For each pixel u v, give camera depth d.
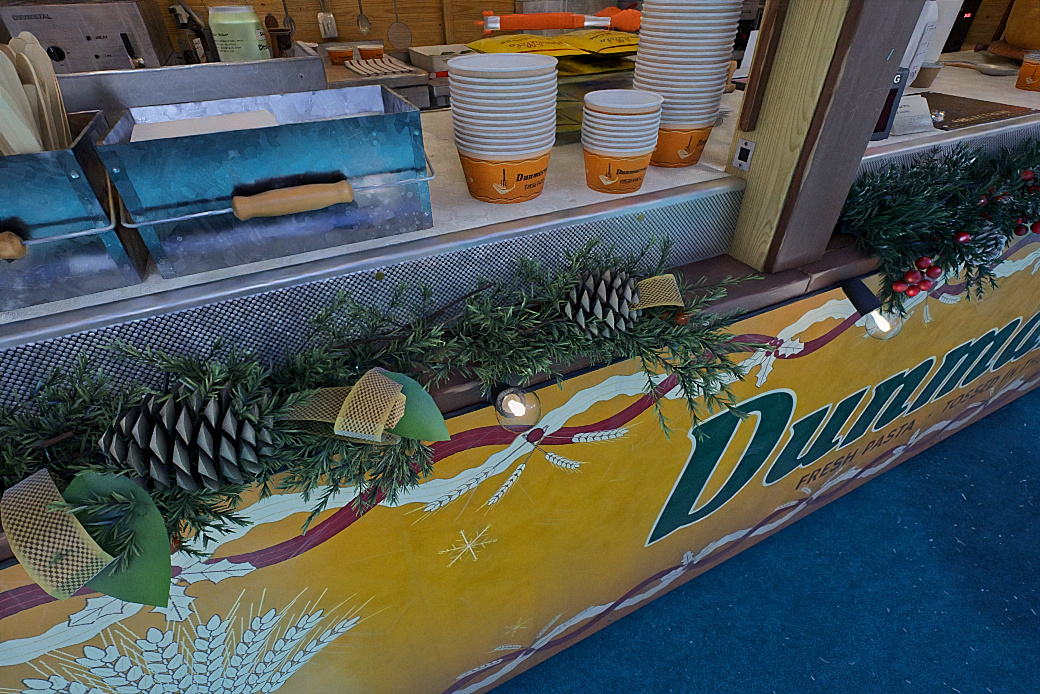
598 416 0.652
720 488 0.975
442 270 0.502
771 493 1.126
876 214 0.640
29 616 0.436
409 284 0.494
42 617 0.443
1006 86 1.106
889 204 0.629
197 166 0.399
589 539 0.844
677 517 0.961
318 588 0.594
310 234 0.467
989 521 1.348
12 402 0.395
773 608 1.172
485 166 0.539
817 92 0.518
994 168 0.883
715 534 1.113
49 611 0.443
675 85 0.599
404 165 0.469
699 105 0.610
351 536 0.568
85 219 0.387
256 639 0.596
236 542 0.496
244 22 0.649
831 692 1.033
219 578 0.513
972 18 3.239
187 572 0.489
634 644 1.113
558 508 0.740
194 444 0.357
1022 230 0.757
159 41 1.749
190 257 0.433
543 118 0.519
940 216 0.604
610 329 0.492
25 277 0.390
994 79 1.176
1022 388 1.667
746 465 0.969
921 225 0.671
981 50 1.422
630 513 0.858
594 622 1.084
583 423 0.646
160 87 0.554
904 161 0.750
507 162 0.532
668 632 1.132
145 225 0.393
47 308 0.401
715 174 0.645
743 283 0.621
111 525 0.325
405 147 0.460
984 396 1.498
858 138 0.560
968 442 1.573
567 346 0.503
